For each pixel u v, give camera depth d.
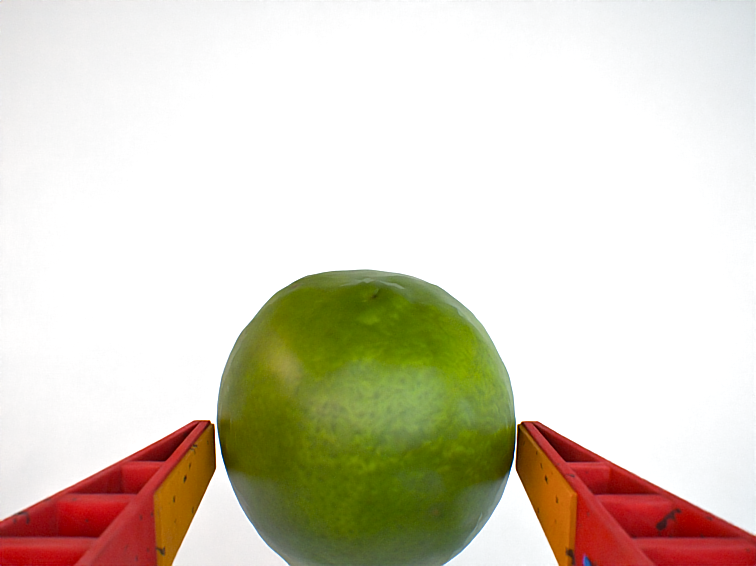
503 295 0.299
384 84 0.347
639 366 0.284
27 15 0.377
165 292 0.307
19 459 0.280
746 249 0.302
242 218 0.320
